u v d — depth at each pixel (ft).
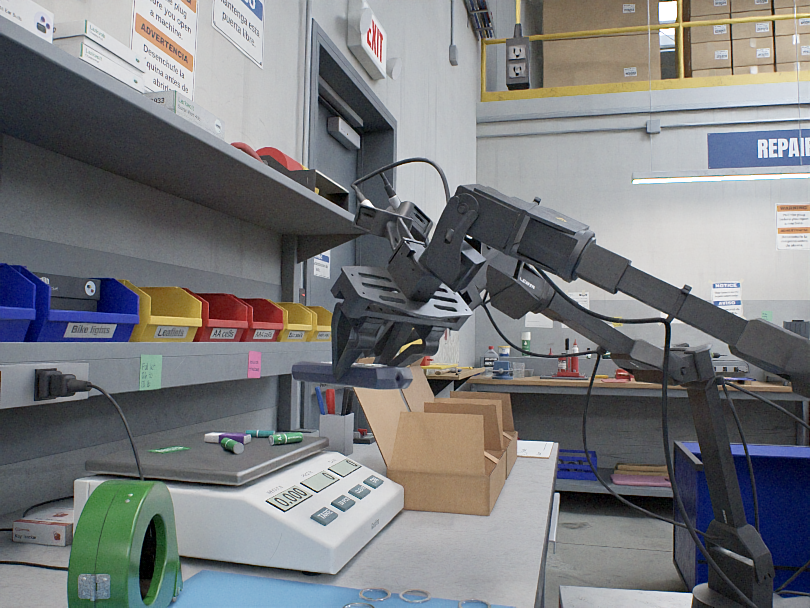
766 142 16.061
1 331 2.340
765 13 17.742
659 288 1.643
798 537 9.941
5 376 2.145
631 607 3.506
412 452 3.279
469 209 1.815
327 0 7.052
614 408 16.658
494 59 22.204
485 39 18.177
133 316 3.004
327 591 2.160
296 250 5.950
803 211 15.766
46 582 2.182
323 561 2.242
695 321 1.609
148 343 3.060
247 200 4.462
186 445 2.930
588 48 18.588
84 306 2.943
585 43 18.613
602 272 1.686
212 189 4.135
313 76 6.580
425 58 11.771
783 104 15.943
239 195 4.305
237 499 2.337
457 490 3.178
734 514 2.895
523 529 2.928
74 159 3.457
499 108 17.729
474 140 17.621
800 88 15.837
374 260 9.525
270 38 5.722
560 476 15.157
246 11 5.280
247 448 2.885
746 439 15.829
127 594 1.612
